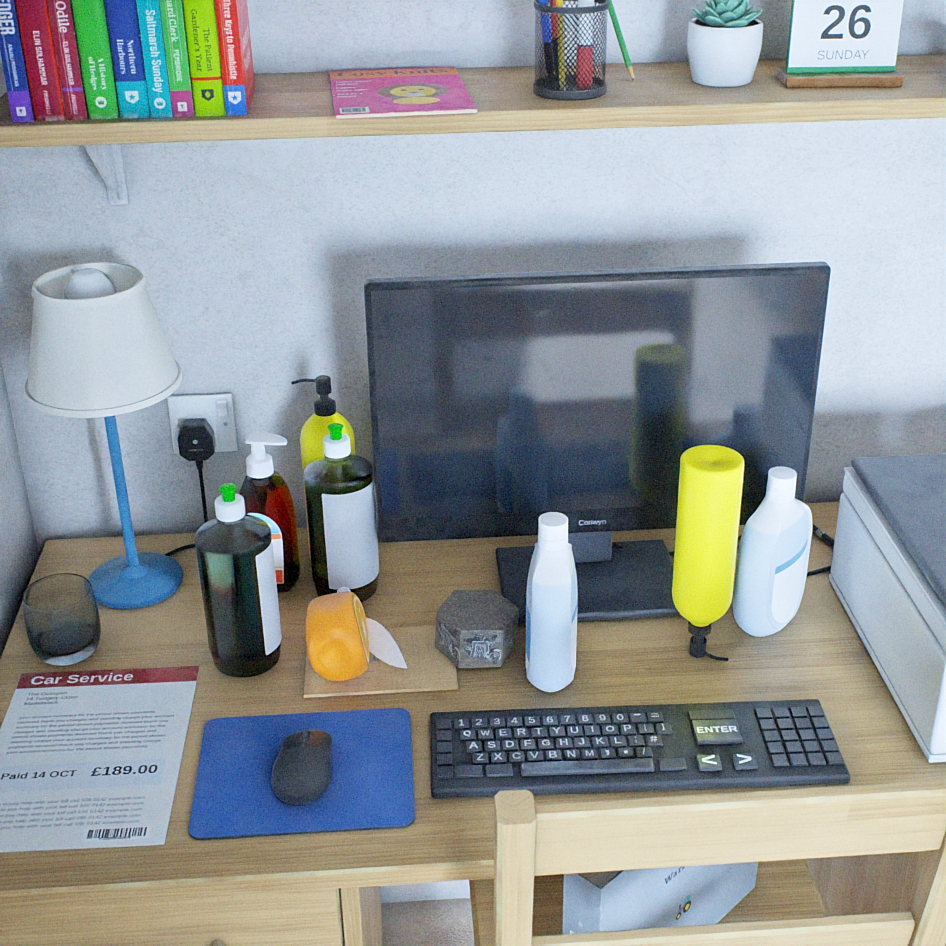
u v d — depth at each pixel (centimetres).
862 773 145.4
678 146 171.4
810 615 171.1
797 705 153.3
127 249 172.5
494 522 170.6
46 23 139.9
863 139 172.7
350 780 144.8
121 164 166.9
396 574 180.5
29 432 183.6
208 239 172.6
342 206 171.9
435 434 164.0
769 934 126.8
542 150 170.3
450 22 162.1
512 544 186.7
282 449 187.7
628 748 146.6
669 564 179.2
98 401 157.2
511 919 120.6
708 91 152.5
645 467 168.3
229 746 149.9
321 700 157.4
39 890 132.3
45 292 162.4
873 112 148.7
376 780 144.8
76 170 167.2
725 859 119.3
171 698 157.8
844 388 189.6
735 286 157.7
